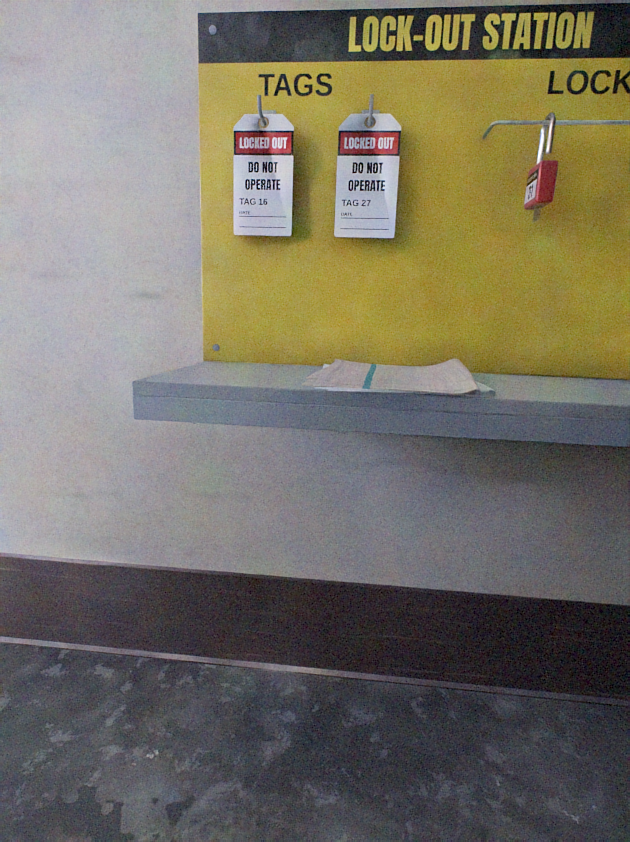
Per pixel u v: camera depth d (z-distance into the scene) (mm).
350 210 557
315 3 543
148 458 686
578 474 630
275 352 626
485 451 635
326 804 531
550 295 578
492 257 575
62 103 593
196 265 620
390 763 583
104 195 613
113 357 658
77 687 683
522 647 686
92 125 596
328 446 655
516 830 510
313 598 703
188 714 644
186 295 630
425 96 545
